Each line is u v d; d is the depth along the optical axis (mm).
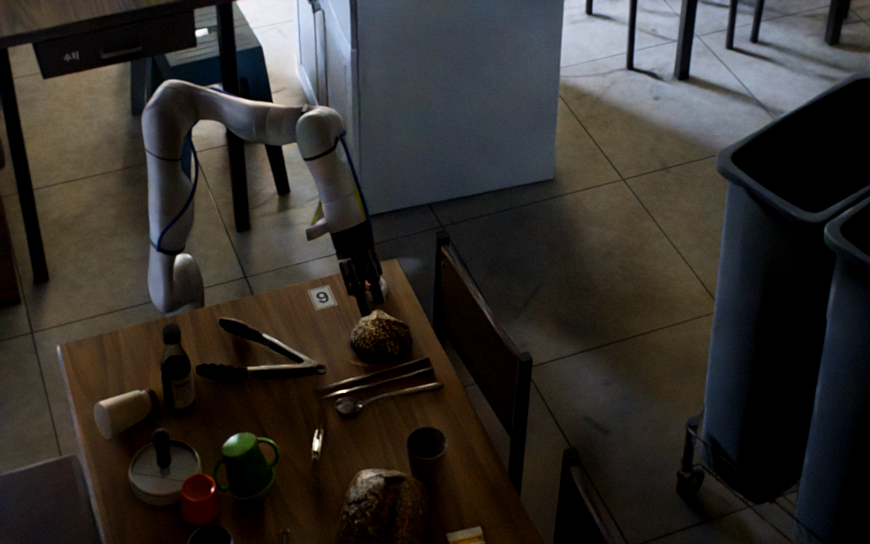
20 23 3652
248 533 2448
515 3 4053
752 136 3018
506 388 2642
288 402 2675
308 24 4521
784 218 2881
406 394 2691
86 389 2698
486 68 4141
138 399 2610
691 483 3454
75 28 3667
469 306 2725
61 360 2759
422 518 2404
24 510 2851
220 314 2852
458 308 2784
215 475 2451
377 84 4059
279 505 2493
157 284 3059
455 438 2610
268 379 2719
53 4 3720
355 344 2762
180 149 2815
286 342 2794
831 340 2908
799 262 2906
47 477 2914
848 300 2823
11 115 3766
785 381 3091
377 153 4185
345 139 4237
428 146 4226
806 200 3260
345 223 2719
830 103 3154
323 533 2448
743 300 3071
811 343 3069
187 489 2451
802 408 3204
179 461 2550
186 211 2940
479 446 2596
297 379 2719
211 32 4629
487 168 4336
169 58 4078
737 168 2936
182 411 2635
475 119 4225
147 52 3786
